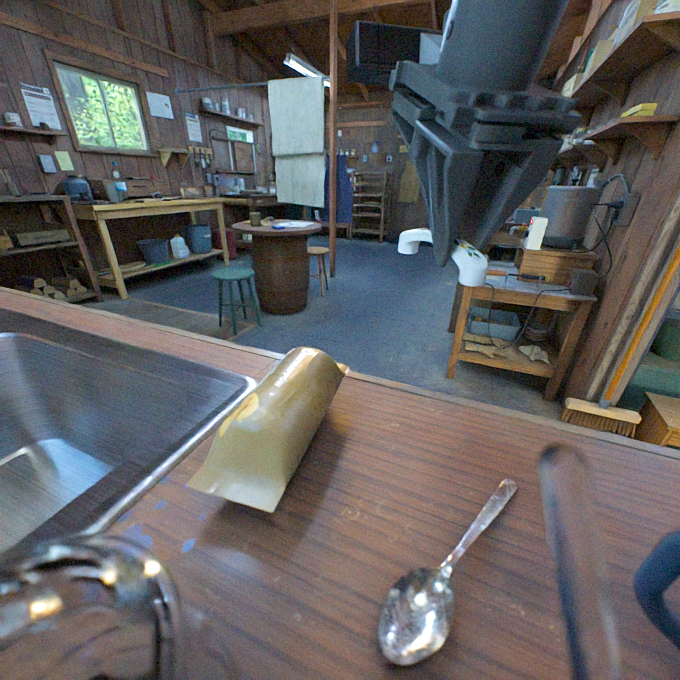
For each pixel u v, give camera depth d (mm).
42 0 2532
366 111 5688
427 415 286
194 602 157
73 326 437
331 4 2771
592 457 246
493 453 248
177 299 3088
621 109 1733
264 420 193
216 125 4316
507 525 196
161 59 3475
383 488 217
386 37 219
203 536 186
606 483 225
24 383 435
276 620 151
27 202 2679
